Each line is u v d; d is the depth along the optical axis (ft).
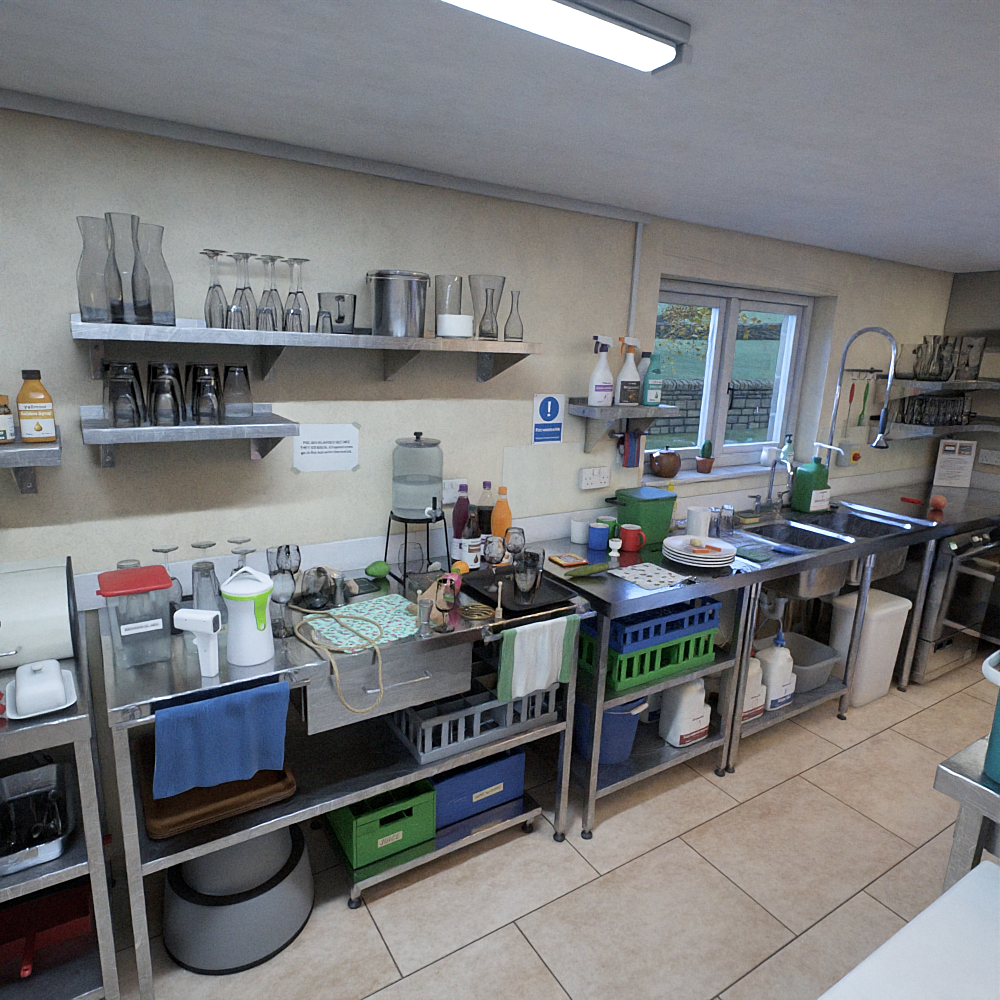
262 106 5.177
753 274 10.014
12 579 5.234
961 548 10.778
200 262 6.021
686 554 7.870
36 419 5.229
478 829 7.089
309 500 7.050
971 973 2.996
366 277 6.407
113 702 4.605
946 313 13.316
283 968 5.862
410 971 5.880
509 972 5.908
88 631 6.178
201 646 4.936
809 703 9.565
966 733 10.023
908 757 9.359
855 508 11.775
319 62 4.308
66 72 4.647
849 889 6.984
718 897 6.814
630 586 7.273
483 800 7.323
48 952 5.287
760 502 10.884
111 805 6.628
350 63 4.305
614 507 9.460
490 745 6.654
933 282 12.802
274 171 6.188
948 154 5.688
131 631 5.015
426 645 5.809
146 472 6.153
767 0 3.341
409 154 6.340
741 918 6.571
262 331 5.504
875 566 10.171
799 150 5.741
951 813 8.228
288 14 3.684
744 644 8.441
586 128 5.390
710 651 8.225
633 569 7.813
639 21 3.434
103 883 4.861
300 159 6.237
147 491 6.192
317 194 6.434
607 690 7.463
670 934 6.359
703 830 7.763
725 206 8.027
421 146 6.066
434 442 6.974
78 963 5.205
